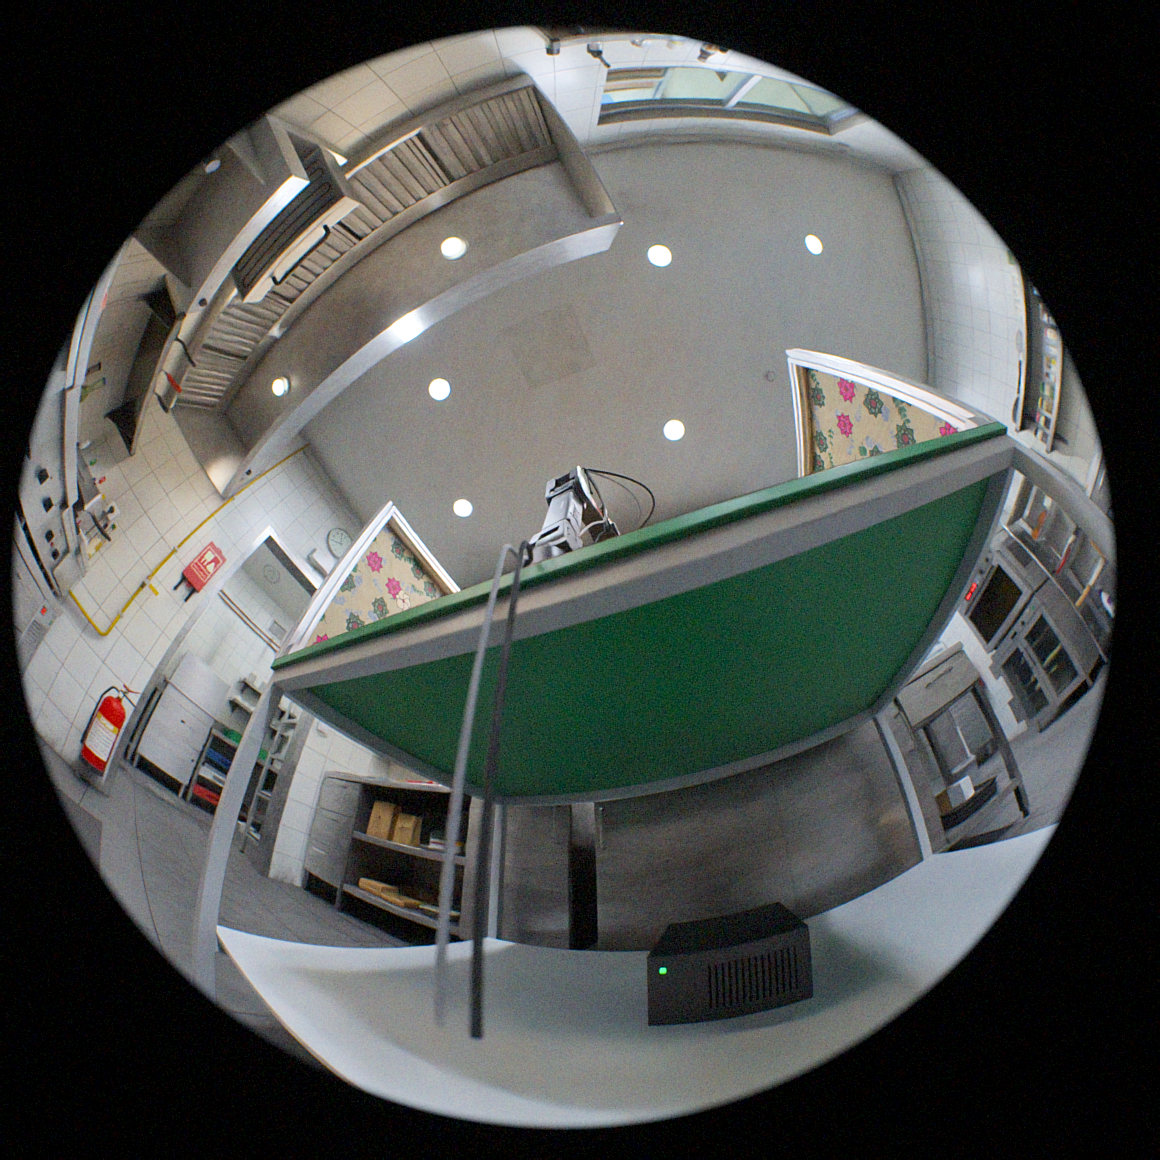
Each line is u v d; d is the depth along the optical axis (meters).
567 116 0.467
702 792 0.935
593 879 1.010
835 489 0.255
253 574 3.172
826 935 0.241
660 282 1.523
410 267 1.037
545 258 0.946
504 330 1.772
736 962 0.194
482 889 0.111
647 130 0.605
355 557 0.822
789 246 1.138
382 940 0.678
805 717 0.660
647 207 1.141
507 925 0.741
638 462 2.437
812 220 0.910
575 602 0.308
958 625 1.874
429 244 0.965
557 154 0.630
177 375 0.742
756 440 2.245
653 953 0.262
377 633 0.402
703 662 0.445
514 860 0.958
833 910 0.344
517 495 2.632
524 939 0.684
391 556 1.027
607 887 0.787
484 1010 0.191
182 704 1.510
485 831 0.137
